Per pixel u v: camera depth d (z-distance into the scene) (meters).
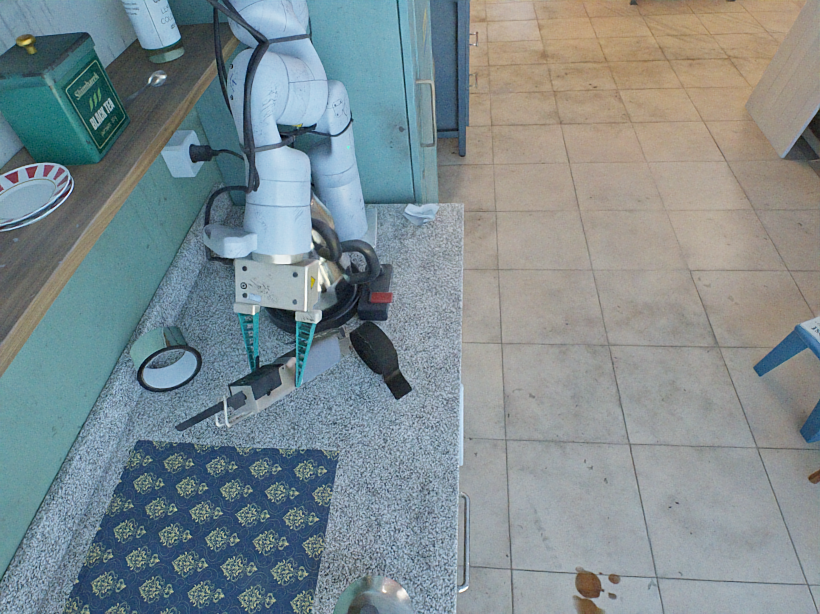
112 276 0.853
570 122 3.012
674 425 1.711
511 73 3.481
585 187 2.595
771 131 2.726
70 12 0.750
